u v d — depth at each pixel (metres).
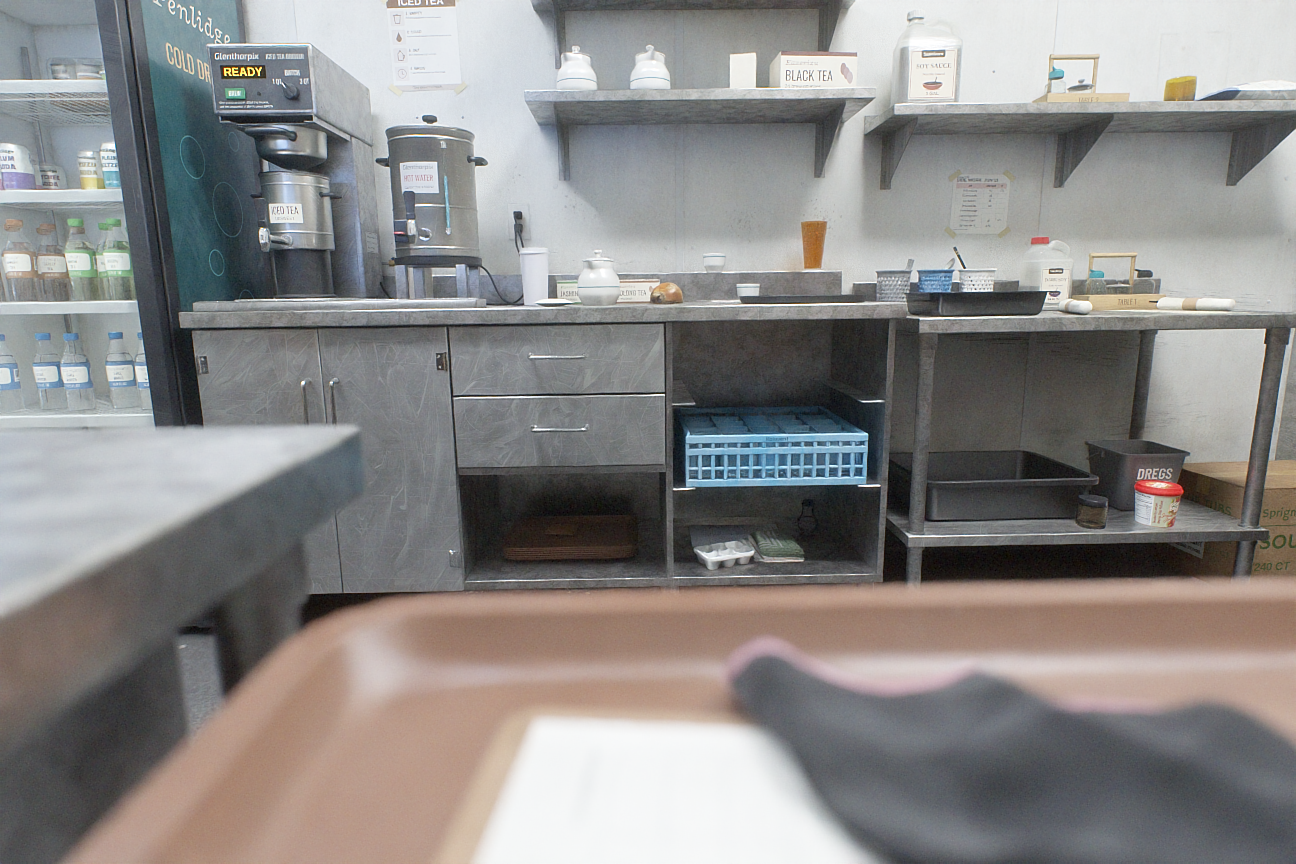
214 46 1.829
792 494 2.522
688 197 2.368
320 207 1.999
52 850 0.303
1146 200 2.394
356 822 0.191
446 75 2.285
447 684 0.258
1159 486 2.044
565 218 2.374
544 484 2.500
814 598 0.282
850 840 0.177
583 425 1.897
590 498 2.512
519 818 0.186
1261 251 2.432
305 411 1.838
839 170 2.360
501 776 0.203
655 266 2.408
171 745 0.382
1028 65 2.310
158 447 0.353
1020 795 0.183
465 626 0.272
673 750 0.213
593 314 1.822
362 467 0.408
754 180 2.362
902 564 2.474
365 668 0.253
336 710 0.233
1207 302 2.061
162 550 0.235
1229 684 0.252
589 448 1.909
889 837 0.164
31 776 0.294
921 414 1.938
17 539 0.219
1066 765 0.186
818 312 1.830
